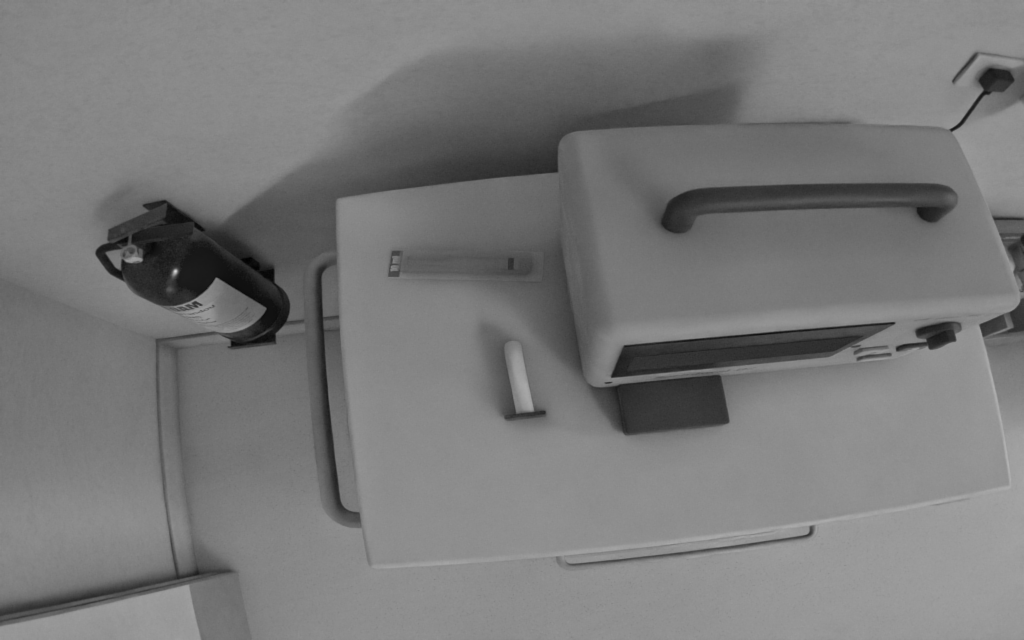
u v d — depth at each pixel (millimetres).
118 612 1079
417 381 739
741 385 733
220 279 981
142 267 877
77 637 930
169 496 1597
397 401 736
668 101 803
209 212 975
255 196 948
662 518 707
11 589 942
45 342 1196
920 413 723
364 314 755
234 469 1704
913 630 1585
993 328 1500
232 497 1689
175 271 889
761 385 732
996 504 1646
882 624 1593
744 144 508
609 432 725
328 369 1752
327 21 562
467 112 793
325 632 1617
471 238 770
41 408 1160
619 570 1641
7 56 470
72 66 527
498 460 722
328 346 1764
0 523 966
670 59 701
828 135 510
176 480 1651
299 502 1685
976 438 715
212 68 604
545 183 783
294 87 676
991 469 708
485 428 728
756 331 493
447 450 725
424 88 723
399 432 729
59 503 1162
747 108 828
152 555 1469
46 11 425
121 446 1443
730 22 624
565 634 1611
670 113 836
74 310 1311
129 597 1143
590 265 493
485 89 741
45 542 1084
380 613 1627
